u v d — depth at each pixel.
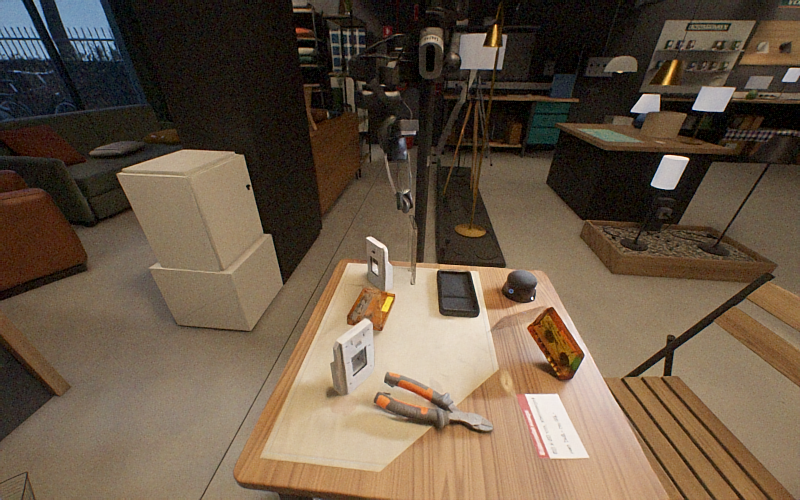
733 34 4.525
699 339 1.674
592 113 5.256
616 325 1.757
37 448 1.150
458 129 5.599
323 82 5.406
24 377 1.227
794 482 1.091
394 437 0.474
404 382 0.528
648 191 2.795
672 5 4.436
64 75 3.470
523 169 4.534
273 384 1.397
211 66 1.379
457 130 5.609
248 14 1.434
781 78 4.756
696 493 0.674
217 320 1.629
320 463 0.442
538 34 4.761
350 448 0.460
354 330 0.490
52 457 1.125
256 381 1.409
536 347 0.633
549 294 0.786
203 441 1.181
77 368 1.455
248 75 1.465
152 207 1.304
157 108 4.331
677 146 2.574
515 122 5.196
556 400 0.530
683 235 2.475
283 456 0.449
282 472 0.432
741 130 4.808
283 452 0.453
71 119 3.037
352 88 5.075
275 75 1.712
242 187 1.559
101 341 1.599
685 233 2.507
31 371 1.242
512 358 0.608
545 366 0.592
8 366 1.176
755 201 3.525
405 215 3.039
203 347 1.575
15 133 2.578
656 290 2.047
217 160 1.410
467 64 2.576
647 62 4.813
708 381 1.446
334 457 0.449
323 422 0.493
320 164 2.513
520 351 0.624
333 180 2.886
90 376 1.419
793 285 2.120
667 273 2.159
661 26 4.570
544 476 0.431
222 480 1.070
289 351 1.561
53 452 1.139
